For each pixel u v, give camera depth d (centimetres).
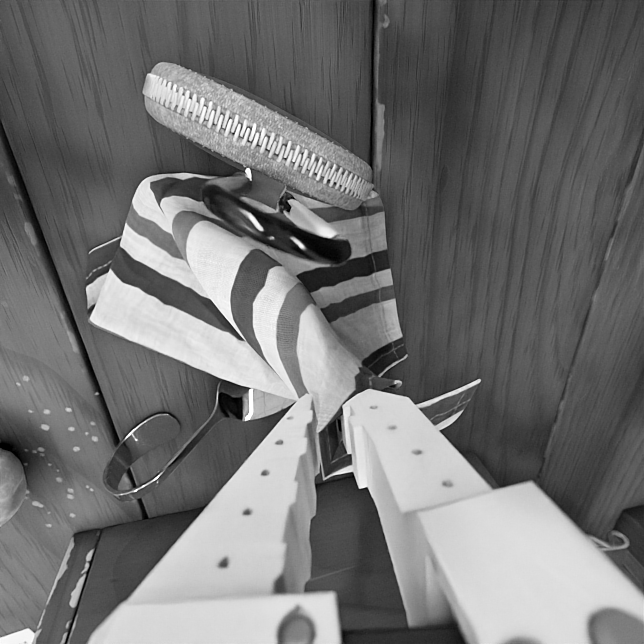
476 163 20.8
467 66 18.6
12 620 28.9
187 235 14.5
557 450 33.6
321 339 10.8
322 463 9.5
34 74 15.4
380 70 17.9
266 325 12.0
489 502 5.1
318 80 17.5
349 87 17.9
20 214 17.4
